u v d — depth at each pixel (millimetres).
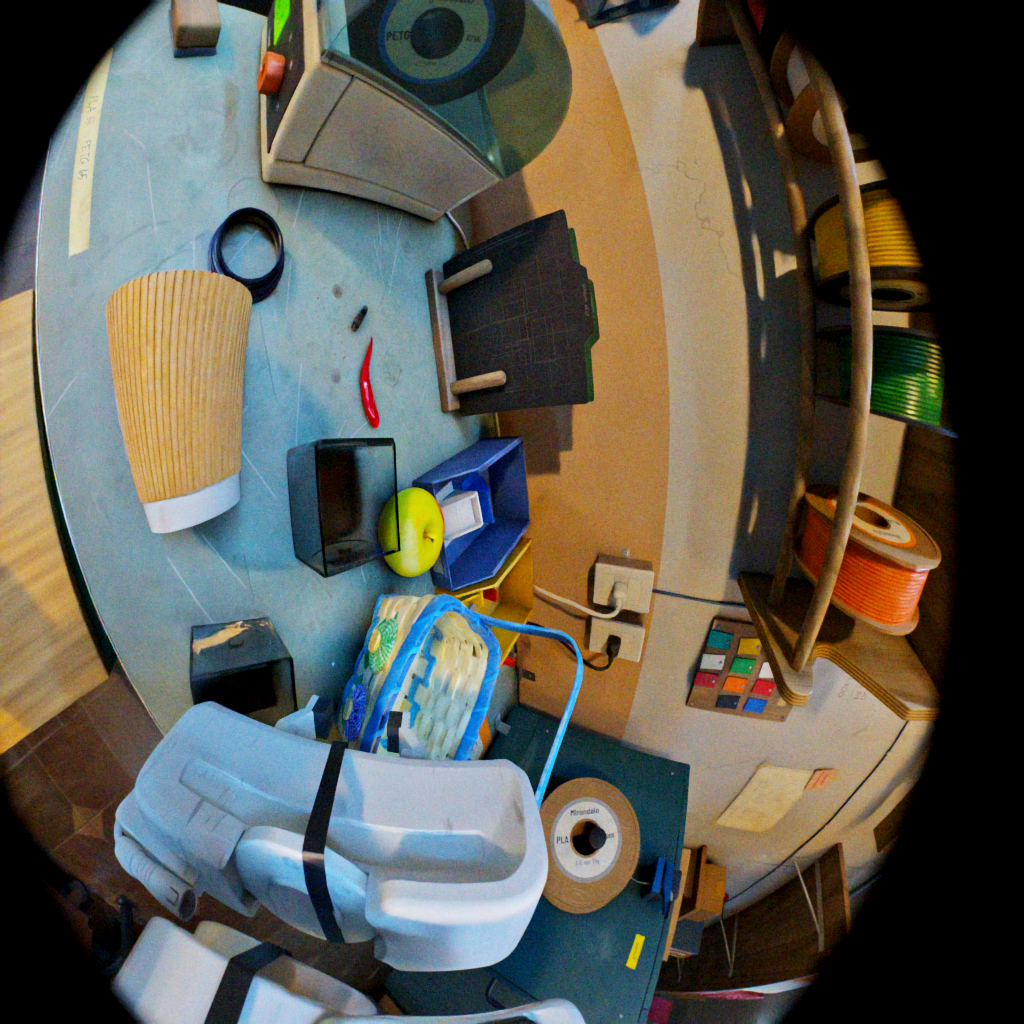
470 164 214
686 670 413
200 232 115
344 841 72
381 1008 984
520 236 262
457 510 384
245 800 70
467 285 325
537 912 273
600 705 580
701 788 424
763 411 231
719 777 385
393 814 87
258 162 133
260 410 192
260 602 202
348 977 933
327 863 55
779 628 196
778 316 174
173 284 67
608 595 455
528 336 300
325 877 52
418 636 213
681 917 343
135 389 69
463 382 357
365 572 299
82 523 73
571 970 180
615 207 275
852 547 89
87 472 75
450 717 308
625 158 231
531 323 293
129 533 107
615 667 526
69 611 95
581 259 341
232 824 57
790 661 156
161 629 127
